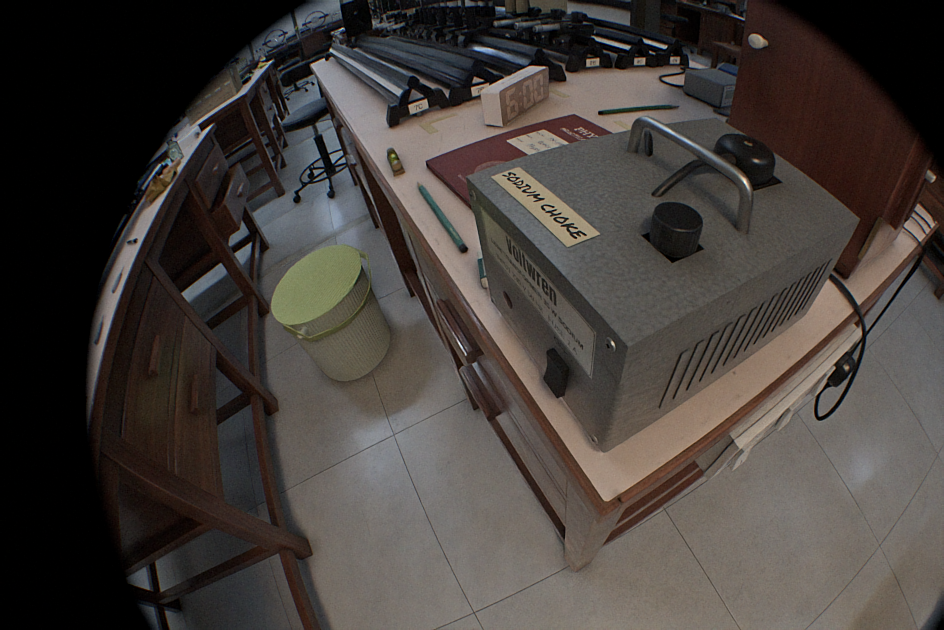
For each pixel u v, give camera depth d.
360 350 1.280
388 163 0.507
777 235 0.202
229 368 1.050
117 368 0.455
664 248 0.189
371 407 1.319
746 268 0.188
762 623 0.928
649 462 0.282
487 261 0.289
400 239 1.308
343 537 1.106
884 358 1.338
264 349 1.477
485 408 0.696
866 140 0.235
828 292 0.358
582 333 0.201
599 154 0.243
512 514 1.138
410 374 1.375
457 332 0.552
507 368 0.324
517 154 0.467
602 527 0.532
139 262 0.551
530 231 0.203
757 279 0.189
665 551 1.065
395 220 1.235
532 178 0.229
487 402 0.706
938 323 1.439
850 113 0.231
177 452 0.612
